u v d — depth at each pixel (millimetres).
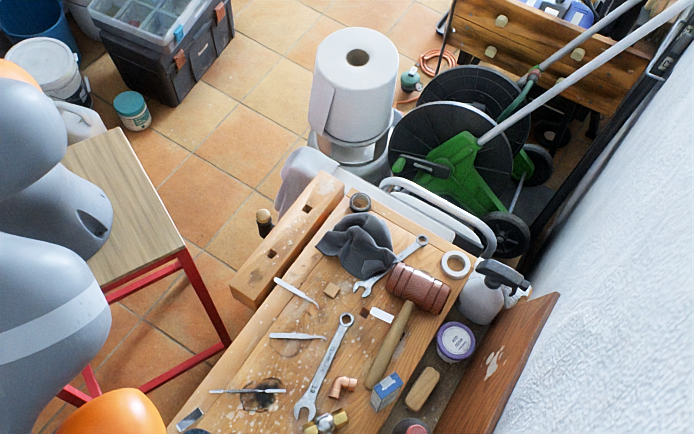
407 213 1519
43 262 657
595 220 1278
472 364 1238
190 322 2130
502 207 1771
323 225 1356
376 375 1173
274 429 1148
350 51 1643
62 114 2249
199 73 2622
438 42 2795
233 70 2684
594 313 753
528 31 1870
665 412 407
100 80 2631
